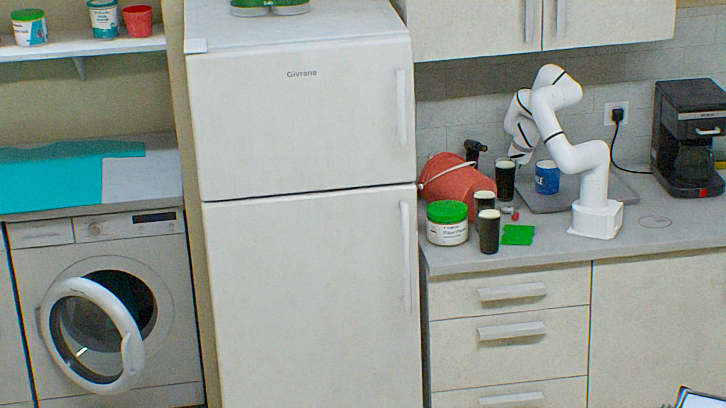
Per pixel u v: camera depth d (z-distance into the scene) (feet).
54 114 14.652
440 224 11.412
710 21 12.667
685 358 12.082
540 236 11.626
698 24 12.662
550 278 11.493
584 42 11.441
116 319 12.747
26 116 14.615
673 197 12.338
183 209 13.264
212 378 13.621
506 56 12.507
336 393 11.415
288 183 10.469
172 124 14.907
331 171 10.479
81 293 12.876
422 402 11.623
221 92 10.051
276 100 10.146
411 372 11.436
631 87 12.847
